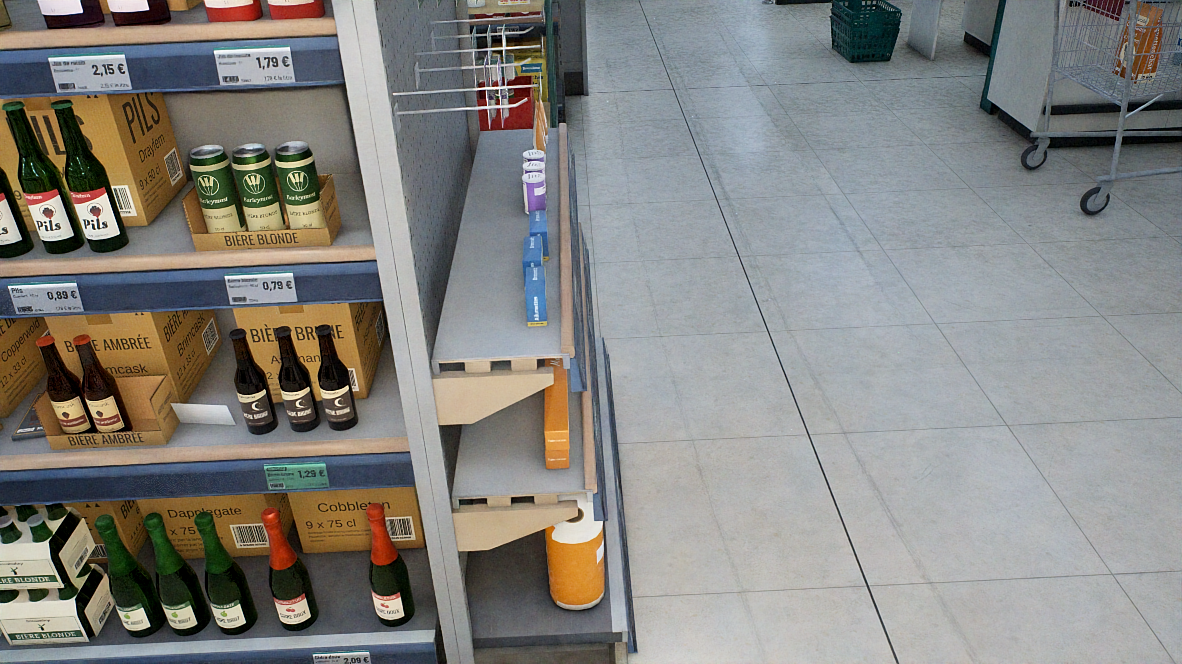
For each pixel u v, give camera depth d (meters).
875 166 4.534
